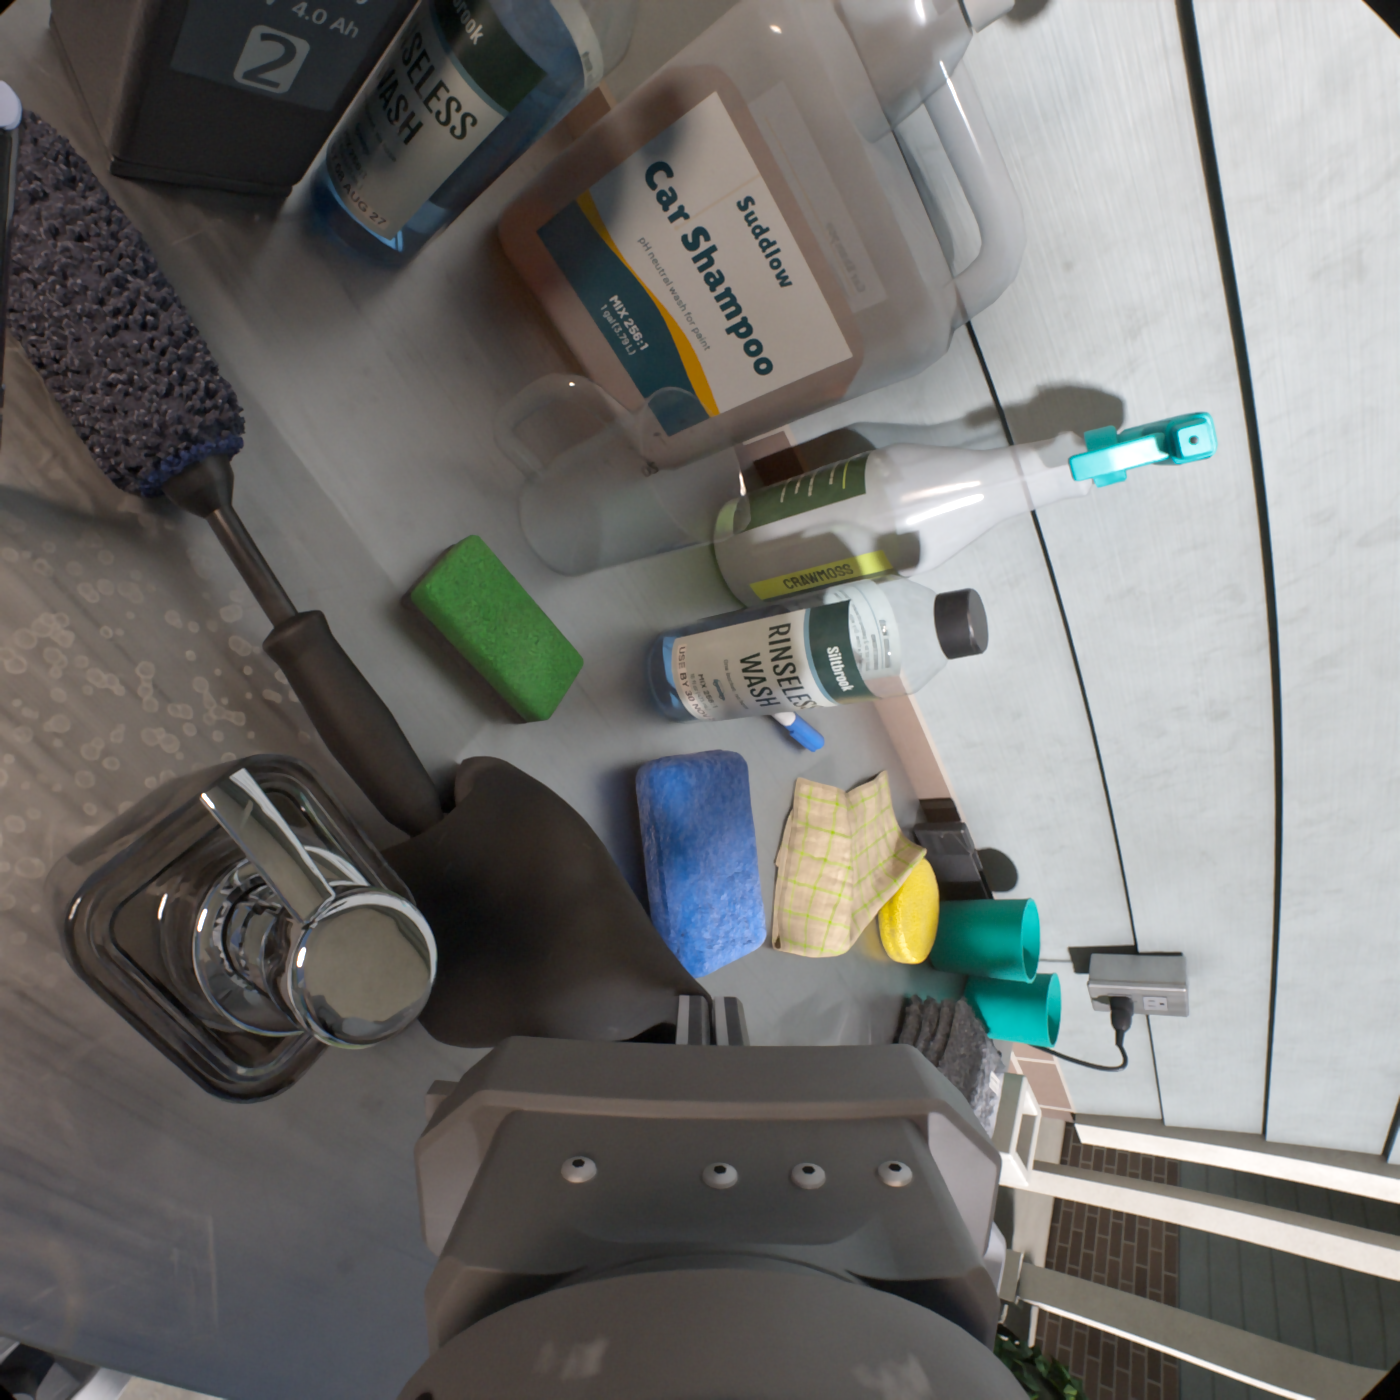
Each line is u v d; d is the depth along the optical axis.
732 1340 0.056
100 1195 0.178
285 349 0.260
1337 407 0.341
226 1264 0.200
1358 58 0.252
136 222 0.216
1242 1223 0.944
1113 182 0.325
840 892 0.522
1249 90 0.274
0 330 0.113
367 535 0.284
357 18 0.187
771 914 0.484
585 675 0.375
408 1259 0.249
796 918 0.504
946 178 0.356
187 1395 0.756
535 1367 0.056
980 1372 0.060
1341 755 0.477
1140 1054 0.904
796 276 0.309
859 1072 0.133
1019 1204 3.211
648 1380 0.053
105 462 0.186
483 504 0.334
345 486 0.278
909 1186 0.101
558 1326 0.060
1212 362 0.363
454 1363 0.062
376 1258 0.240
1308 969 0.642
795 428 0.510
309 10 0.178
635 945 0.228
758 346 0.343
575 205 0.319
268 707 0.244
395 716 0.286
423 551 0.305
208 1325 0.193
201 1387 0.188
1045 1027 0.698
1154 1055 0.894
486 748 0.321
